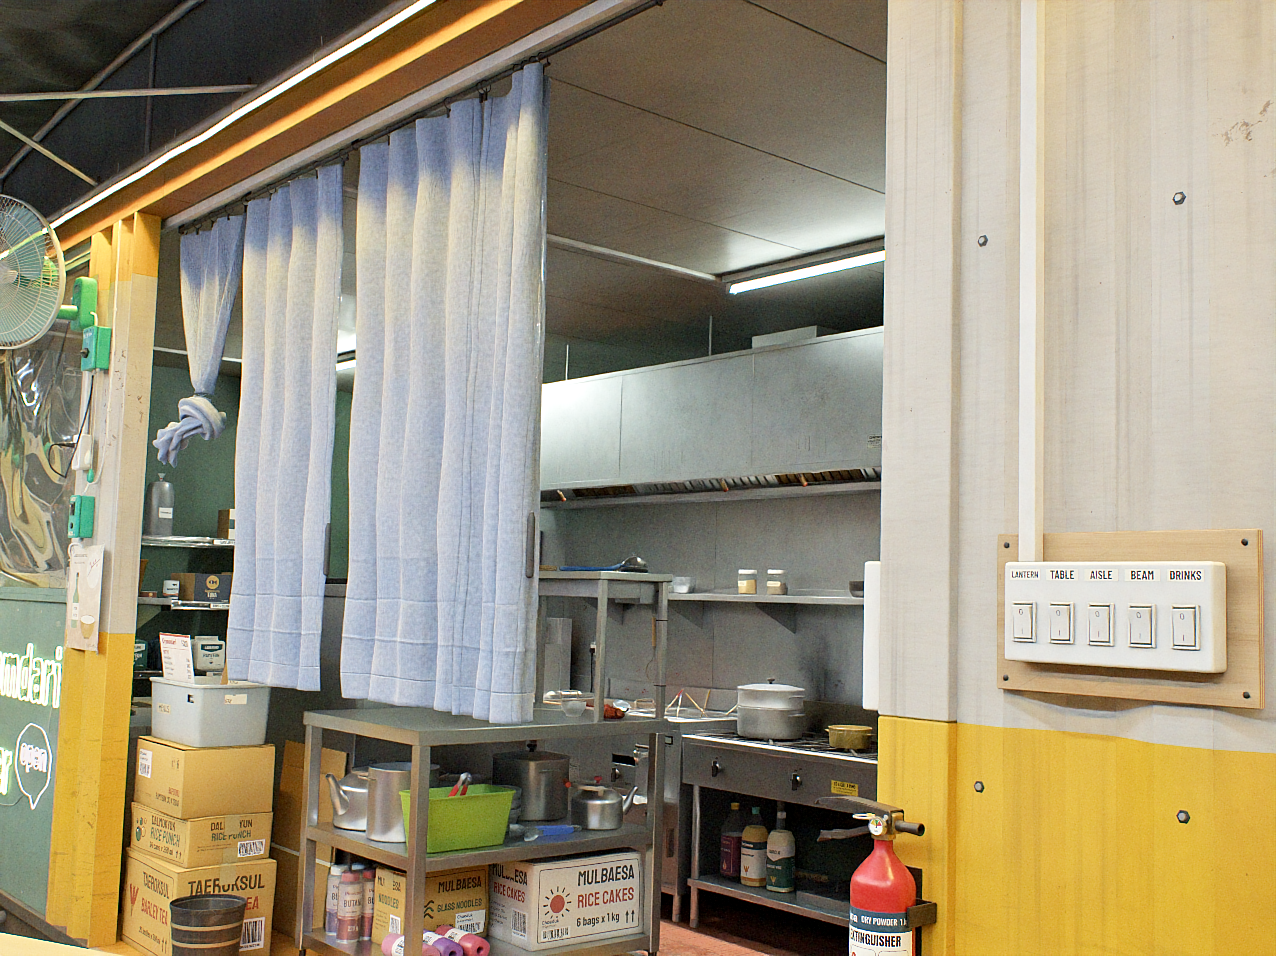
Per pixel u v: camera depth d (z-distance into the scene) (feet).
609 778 19.858
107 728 13.528
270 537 12.024
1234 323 5.094
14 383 22.102
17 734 15.788
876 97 10.254
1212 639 4.857
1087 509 5.585
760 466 16.898
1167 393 5.233
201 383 13.497
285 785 14.541
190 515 23.946
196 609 23.935
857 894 5.702
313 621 11.300
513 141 9.377
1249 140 5.136
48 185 16.458
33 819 15.101
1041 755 5.604
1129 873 5.272
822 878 18.422
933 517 5.952
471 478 9.652
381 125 10.910
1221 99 5.187
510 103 9.451
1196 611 4.890
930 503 5.971
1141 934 5.176
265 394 12.282
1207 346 5.126
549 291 17.053
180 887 12.660
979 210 5.978
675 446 18.146
